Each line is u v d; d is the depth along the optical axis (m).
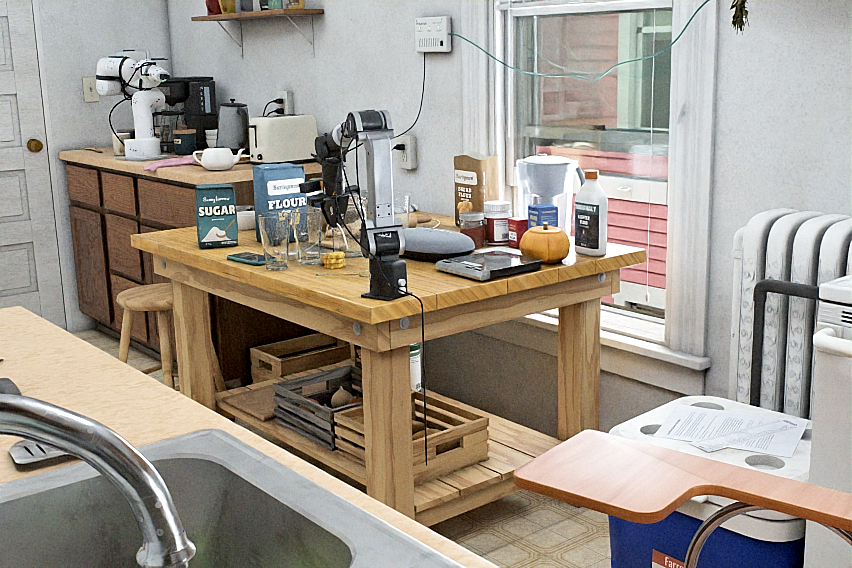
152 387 1.367
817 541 1.834
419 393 3.109
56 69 4.876
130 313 3.643
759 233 2.387
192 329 3.351
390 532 0.930
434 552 0.890
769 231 2.402
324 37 4.123
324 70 4.160
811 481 1.824
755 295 2.337
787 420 2.209
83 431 0.574
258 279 2.712
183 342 3.367
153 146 4.409
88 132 5.021
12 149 4.808
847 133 2.454
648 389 3.074
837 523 1.440
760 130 2.637
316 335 4.186
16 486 1.054
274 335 4.094
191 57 5.058
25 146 4.843
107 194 4.554
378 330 2.404
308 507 0.988
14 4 4.712
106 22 4.991
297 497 1.011
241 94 4.725
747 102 2.654
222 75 4.839
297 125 4.053
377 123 2.372
